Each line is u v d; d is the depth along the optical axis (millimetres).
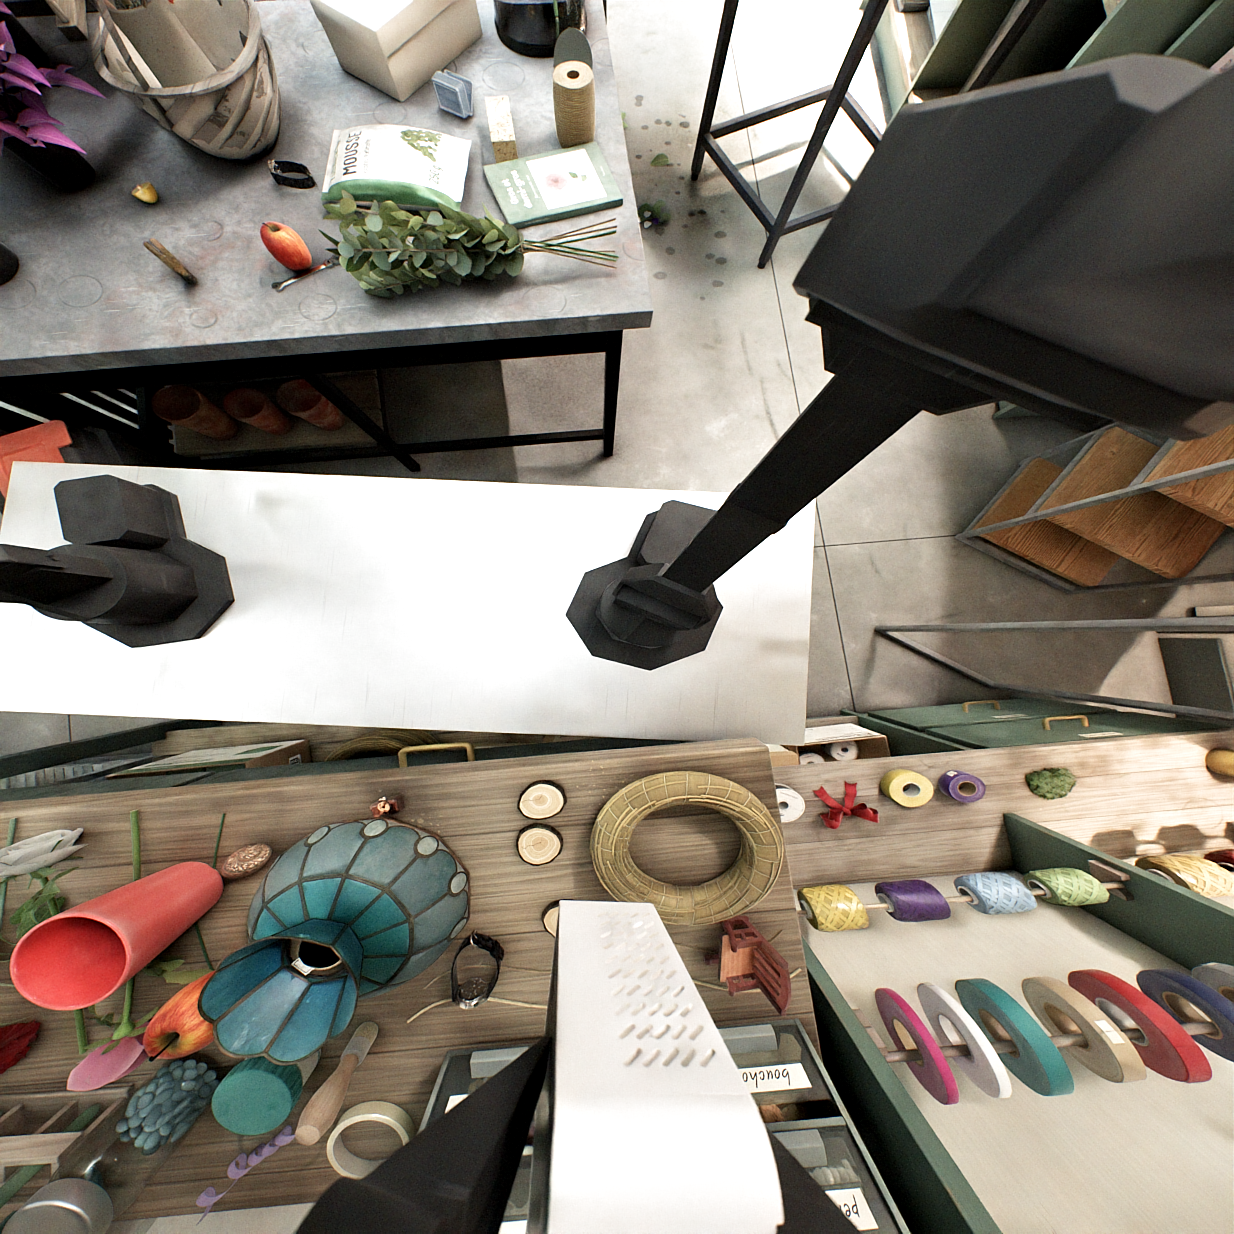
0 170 721
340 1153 394
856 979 582
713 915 379
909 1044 424
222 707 499
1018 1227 340
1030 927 648
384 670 503
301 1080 374
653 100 1434
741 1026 406
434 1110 359
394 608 508
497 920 414
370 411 1183
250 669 502
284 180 704
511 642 506
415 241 636
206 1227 398
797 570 513
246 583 509
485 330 724
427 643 505
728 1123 73
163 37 582
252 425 1179
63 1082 403
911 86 1305
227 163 724
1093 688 1308
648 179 1415
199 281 710
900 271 63
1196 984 422
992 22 1172
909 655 1313
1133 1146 384
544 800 414
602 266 715
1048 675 1310
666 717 501
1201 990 416
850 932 668
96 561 421
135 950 323
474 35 733
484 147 728
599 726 500
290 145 727
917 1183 323
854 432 166
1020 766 800
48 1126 373
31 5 742
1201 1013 497
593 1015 97
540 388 1365
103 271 710
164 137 727
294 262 681
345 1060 372
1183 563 1076
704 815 422
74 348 701
